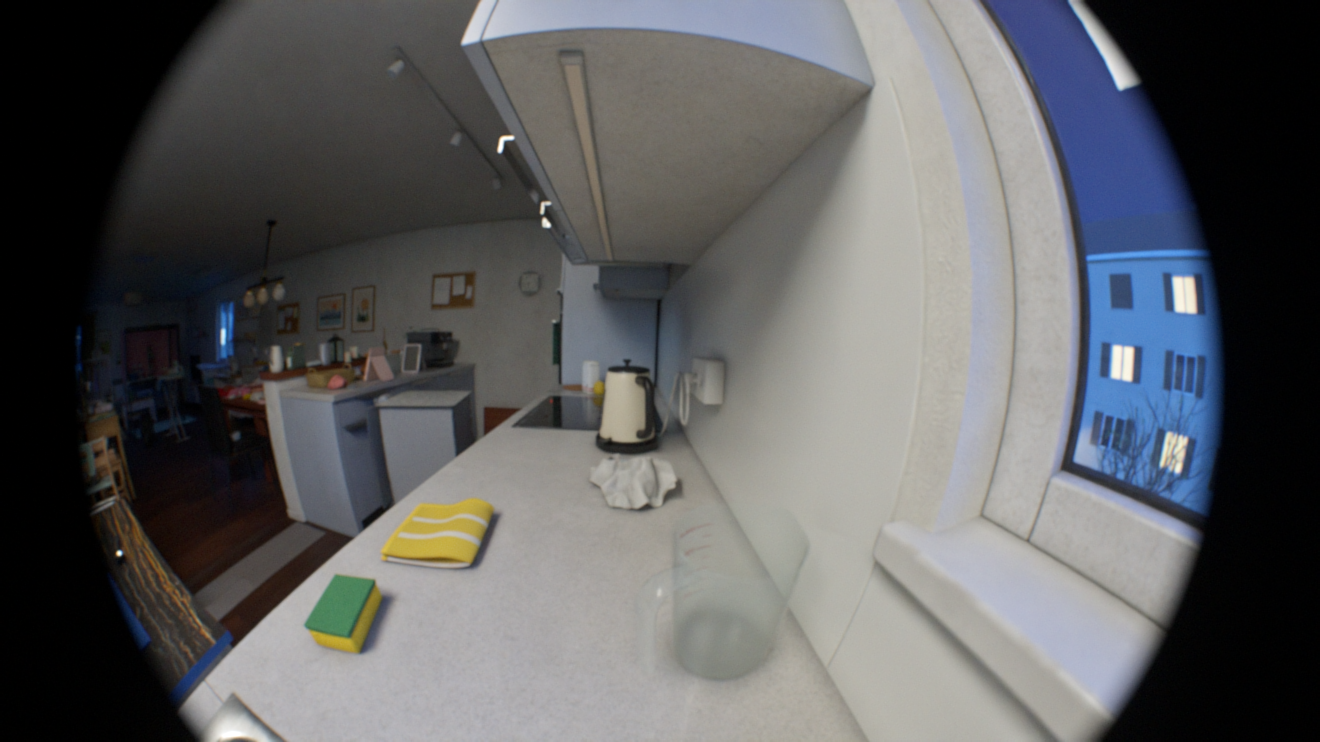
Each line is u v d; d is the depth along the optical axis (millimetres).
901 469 192
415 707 148
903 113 154
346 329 3048
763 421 456
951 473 151
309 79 523
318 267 2876
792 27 158
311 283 2893
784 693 202
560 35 156
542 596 335
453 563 354
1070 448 100
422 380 2221
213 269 1845
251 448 1310
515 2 139
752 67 187
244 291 2694
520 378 3315
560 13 146
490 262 3121
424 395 1617
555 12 146
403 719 130
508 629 274
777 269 410
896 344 204
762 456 452
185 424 1694
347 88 719
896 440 200
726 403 635
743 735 165
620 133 309
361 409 1542
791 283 373
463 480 619
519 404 3351
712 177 411
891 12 110
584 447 893
